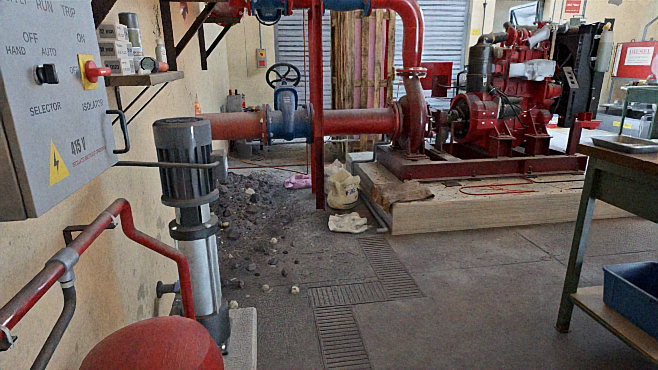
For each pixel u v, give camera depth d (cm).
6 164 56.3
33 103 60.0
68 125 70.3
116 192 136.6
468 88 313.1
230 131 311.8
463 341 174.0
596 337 175.7
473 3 635.2
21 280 82.6
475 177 326.4
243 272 232.5
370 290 212.6
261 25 595.2
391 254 251.4
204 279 146.8
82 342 106.8
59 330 76.2
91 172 78.3
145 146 172.2
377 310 196.1
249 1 284.4
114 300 129.6
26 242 85.0
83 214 111.6
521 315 191.3
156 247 119.4
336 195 325.7
